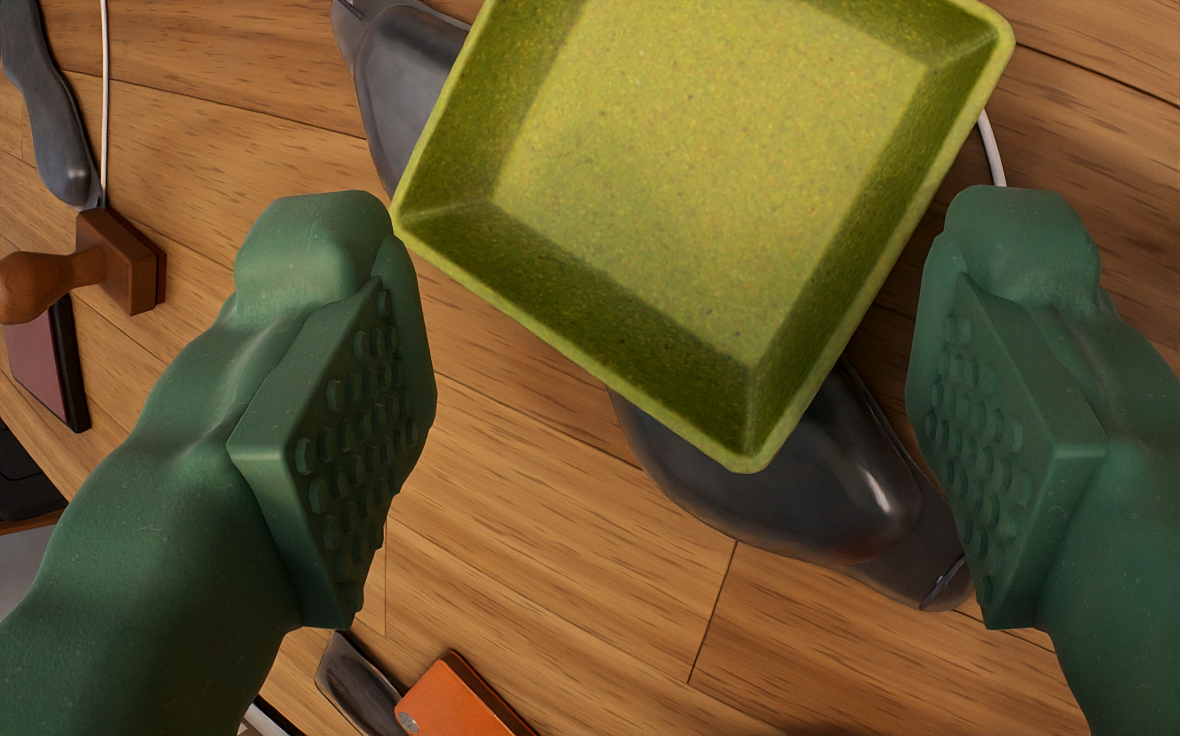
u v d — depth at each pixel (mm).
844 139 133
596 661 215
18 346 373
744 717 195
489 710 237
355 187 207
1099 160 117
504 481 211
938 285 82
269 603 64
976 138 128
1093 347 68
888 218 122
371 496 77
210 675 54
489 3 139
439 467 222
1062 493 57
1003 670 154
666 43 142
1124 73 109
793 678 183
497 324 196
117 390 330
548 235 159
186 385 70
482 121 153
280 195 224
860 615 169
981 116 124
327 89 202
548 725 236
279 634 65
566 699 227
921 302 86
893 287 145
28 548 2169
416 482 230
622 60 146
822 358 127
